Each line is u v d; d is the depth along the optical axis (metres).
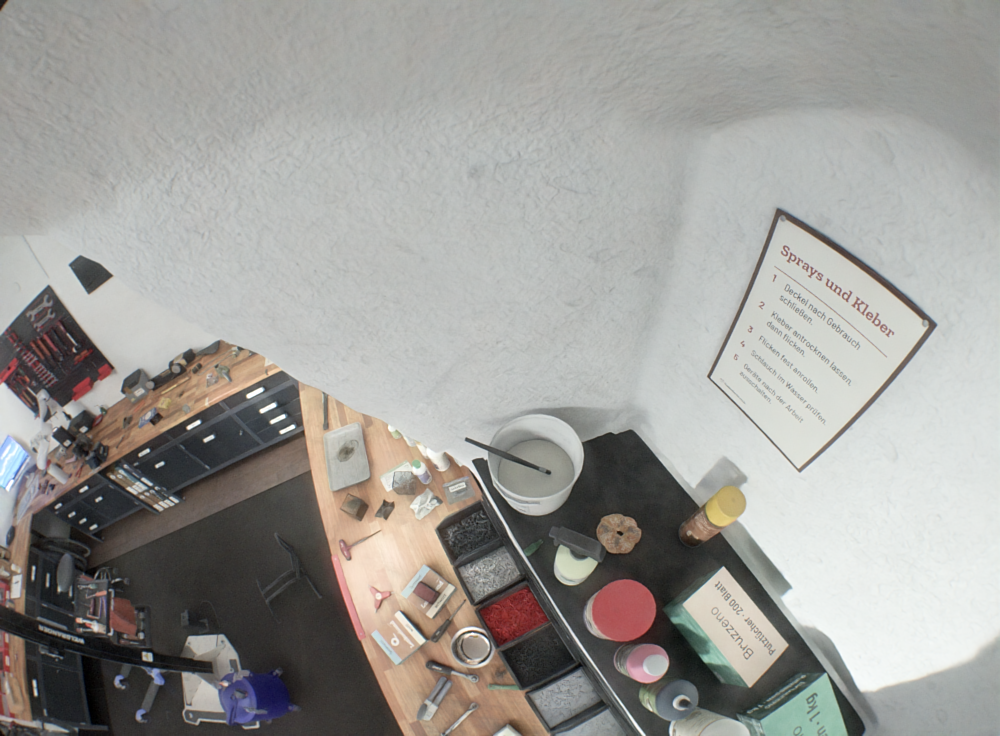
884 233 0.244
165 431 1.717
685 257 0.534
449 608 1.128
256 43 0.150
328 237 0.391
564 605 0.626
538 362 0.659
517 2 0.172
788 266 0.349
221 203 0.305
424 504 1.386
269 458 2.468
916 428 0.266
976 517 0.182
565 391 0.746
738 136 0.347
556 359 0.663
